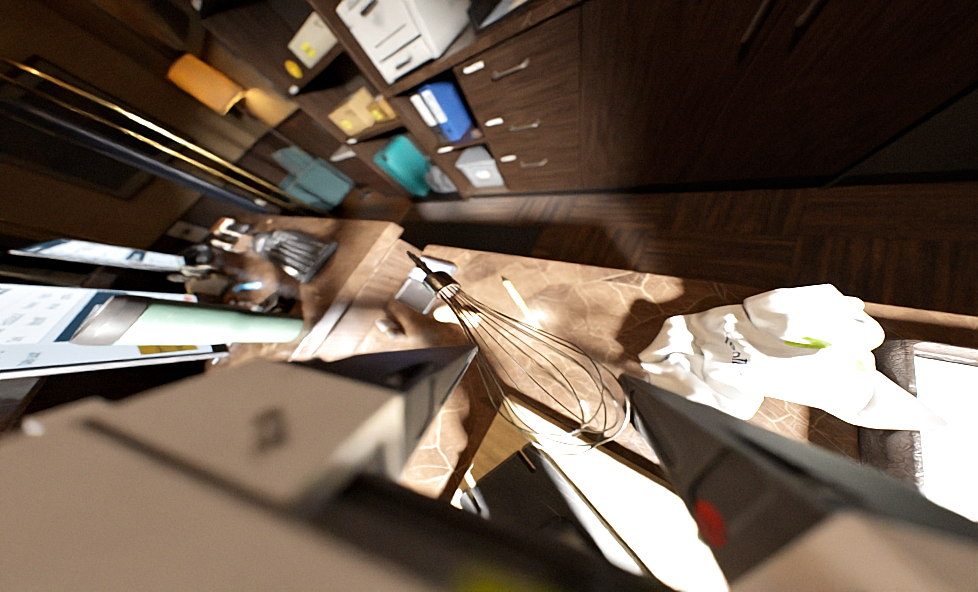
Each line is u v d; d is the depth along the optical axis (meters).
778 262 0.784
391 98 1.018
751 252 0.831
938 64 0.468
